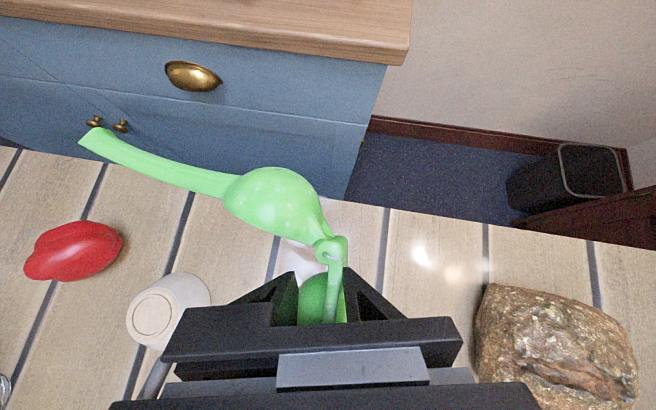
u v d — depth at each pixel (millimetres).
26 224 366
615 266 351
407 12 299
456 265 351
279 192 119
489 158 1190
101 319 332
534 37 677
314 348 65
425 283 345
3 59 445
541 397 250
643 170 989
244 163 772
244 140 621
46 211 371
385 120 1113
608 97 825
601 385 244
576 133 1016
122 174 387
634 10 583
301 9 300
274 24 294
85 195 378
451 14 653
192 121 569
